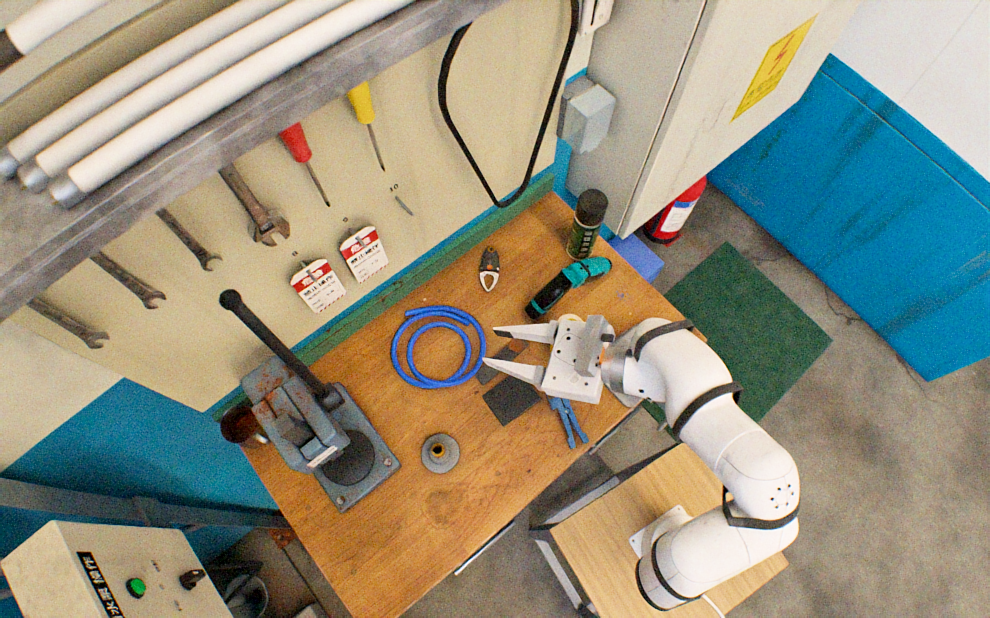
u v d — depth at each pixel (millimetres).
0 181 434
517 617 1743
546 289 1179
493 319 1237
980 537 1824
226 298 620
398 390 1170
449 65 743
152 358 815
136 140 421
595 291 1268
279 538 1798
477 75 854
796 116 1846
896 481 1914
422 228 1092
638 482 1083
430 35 521
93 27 440
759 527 591
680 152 1172
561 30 910
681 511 1057
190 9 481
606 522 1053
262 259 831
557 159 1310
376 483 1067
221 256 717
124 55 468
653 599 739
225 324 885
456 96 858
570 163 1368
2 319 409
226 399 1088
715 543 600
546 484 1098
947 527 1843
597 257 1245
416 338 1208
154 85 441
